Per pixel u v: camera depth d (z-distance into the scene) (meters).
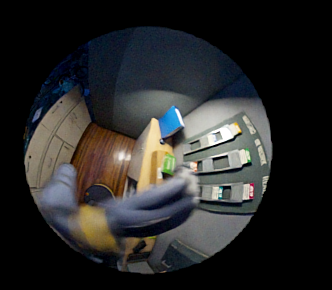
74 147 0.900
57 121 0.375
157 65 0.326
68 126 0.600
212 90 0.359
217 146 0.345
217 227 0.121
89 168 1.046
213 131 0.393
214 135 0.367
